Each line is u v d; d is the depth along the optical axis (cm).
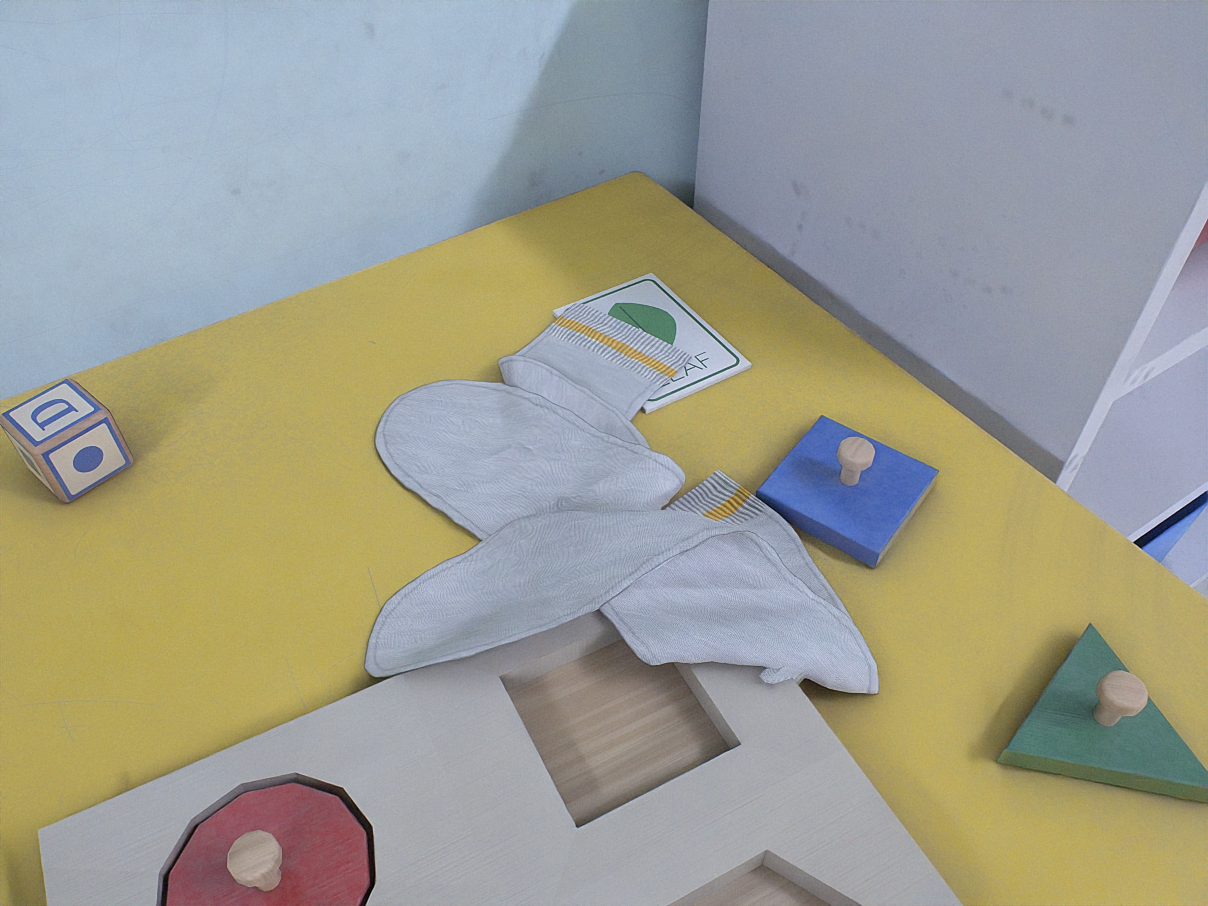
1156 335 49.2
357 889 29.5
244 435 45.1
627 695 35.2
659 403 46.0
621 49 57.5
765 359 48.5
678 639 34.0
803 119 53.9
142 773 33.9
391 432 44.8
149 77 44.0
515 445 43.5
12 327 47.4
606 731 34.2
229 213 50.0
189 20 43.4
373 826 30.7
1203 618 38.0
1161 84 36.9
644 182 59.8
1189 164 37.3
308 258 54.2
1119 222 40.6
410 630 37.4
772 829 30.6
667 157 64.8
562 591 36.5
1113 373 44.2
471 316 51.0
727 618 34.8
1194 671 36.4
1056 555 40.1
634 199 58.5
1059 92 40.5
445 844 30.3
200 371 48.1
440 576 39.2
